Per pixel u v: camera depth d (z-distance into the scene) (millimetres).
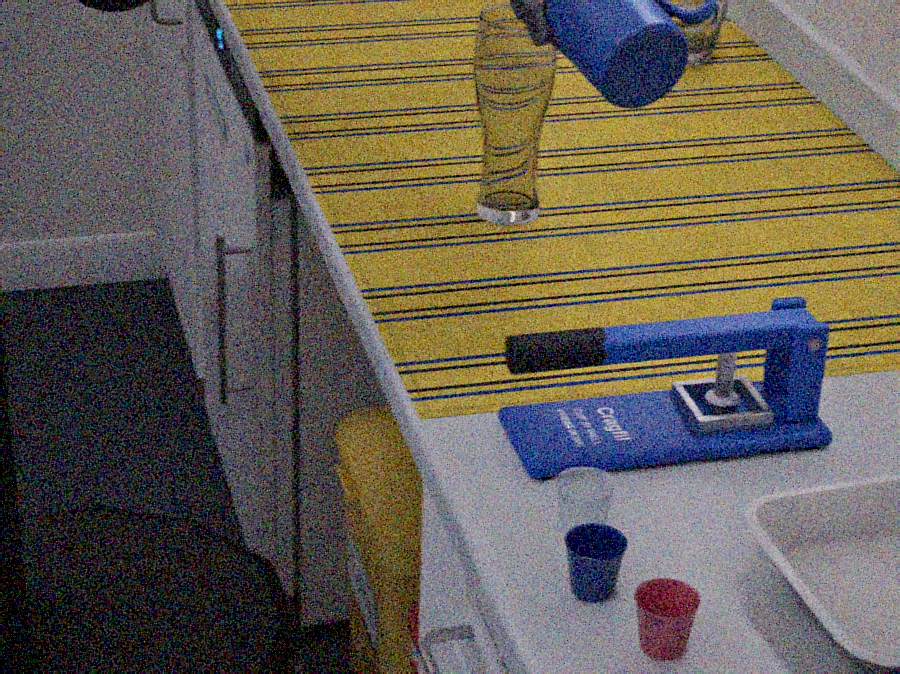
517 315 1698
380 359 1641
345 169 1957
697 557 1391
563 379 1604
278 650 2323
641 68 1585
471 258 1792
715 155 2015
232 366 2798
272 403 2572
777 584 1365
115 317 3573
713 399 1522
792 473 1491
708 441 1497
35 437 3207
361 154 1991
